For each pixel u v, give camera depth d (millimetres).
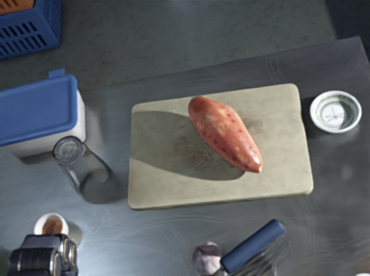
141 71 2367
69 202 1037
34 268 584
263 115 1027
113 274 939
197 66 2312
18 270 581
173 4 2543
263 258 896
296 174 947
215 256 876
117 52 2460
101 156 1077
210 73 1126
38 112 1058
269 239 780
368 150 956
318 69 1071
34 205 1051
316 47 1101
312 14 2322
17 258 589
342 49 1084
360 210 902
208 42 2370
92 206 1021
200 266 877
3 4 2277
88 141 1104
